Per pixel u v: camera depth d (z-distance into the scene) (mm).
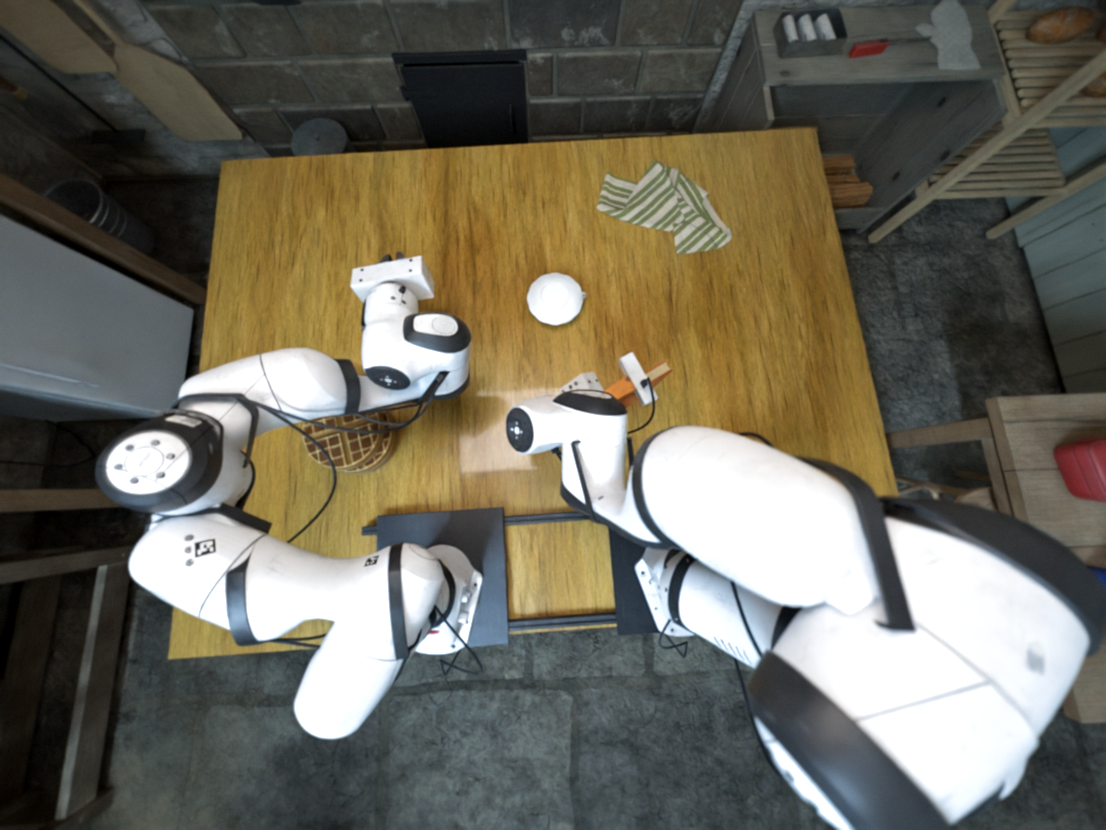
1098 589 210
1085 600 206
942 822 186
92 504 1318
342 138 1613
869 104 1646
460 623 834
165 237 1871
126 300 1467
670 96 1618
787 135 1118
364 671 486
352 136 1730
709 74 1529
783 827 1423
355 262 1041
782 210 1072
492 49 1412
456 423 959
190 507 468
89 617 1553
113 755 1463
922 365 1756
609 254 1046
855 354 994
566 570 895
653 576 825
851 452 947
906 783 188
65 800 1314
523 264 1040
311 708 477
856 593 234
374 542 906
